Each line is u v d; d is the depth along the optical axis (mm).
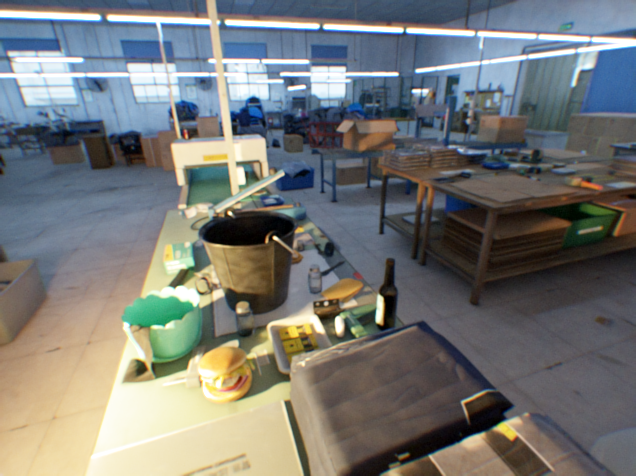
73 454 1383
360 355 715
